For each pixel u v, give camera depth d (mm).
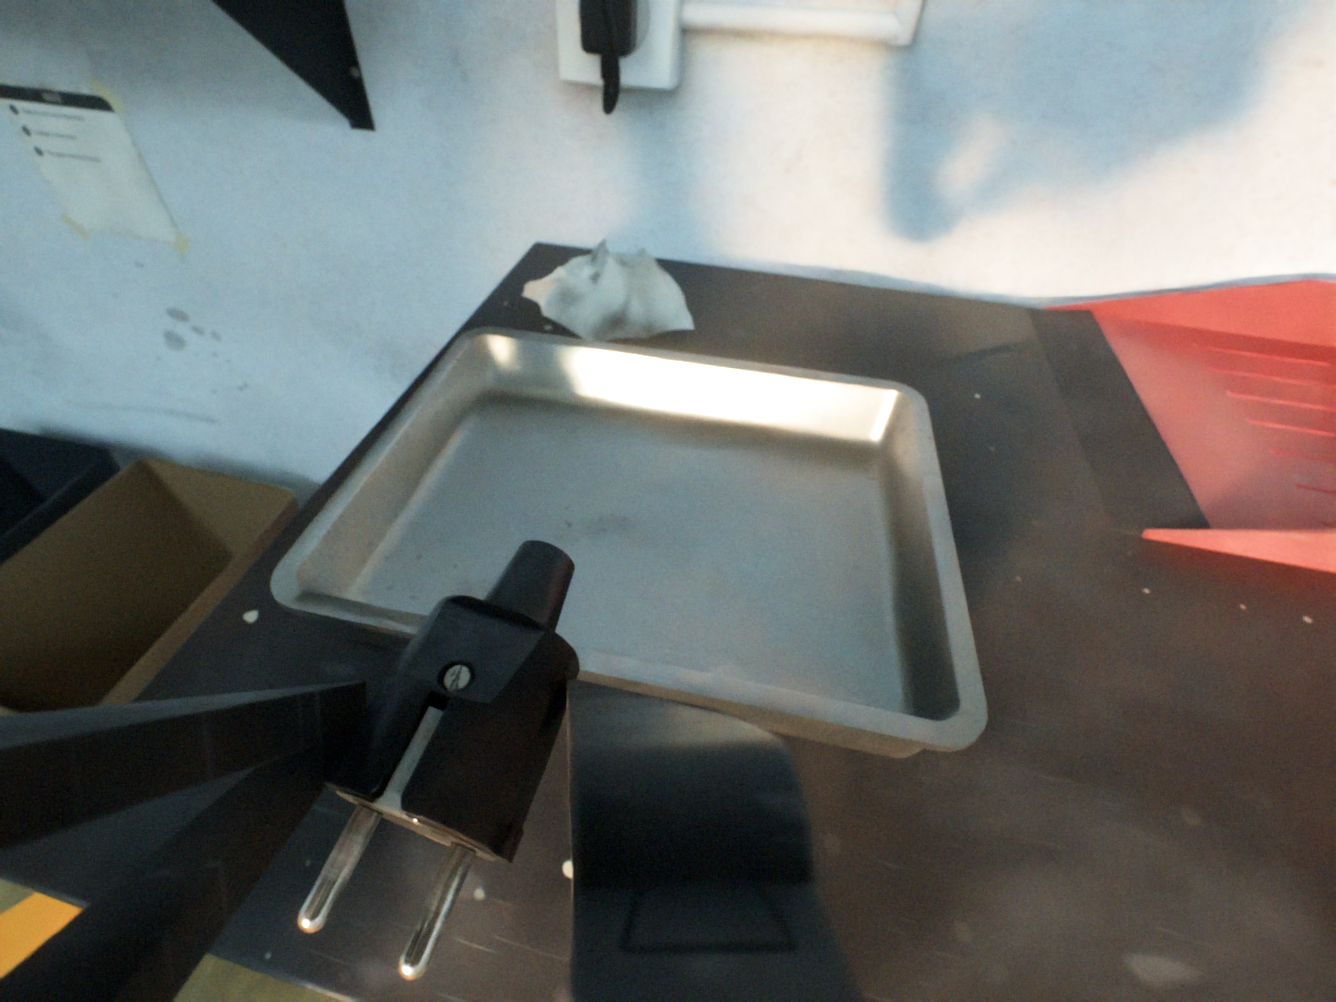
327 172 584
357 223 614
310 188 600
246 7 412
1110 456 361
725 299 491
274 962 189
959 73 419
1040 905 204
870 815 222
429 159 551
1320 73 376
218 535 997
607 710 79
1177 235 451
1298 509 331
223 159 602
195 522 989
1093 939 197
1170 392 405
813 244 519
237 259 682
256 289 705
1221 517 325
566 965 190
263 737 95
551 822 219
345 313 697
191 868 86
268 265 677
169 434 948
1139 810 225
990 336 459
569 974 189
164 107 580
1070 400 402
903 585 282
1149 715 251
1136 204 444
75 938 77
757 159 485
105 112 597
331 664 260
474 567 293
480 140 528
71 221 701
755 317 472
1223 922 201
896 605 279
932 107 435
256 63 531
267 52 522
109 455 912
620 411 379
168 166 623
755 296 495
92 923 78
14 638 786
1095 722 249
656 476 339
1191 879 210
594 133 502
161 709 83
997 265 494
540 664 115
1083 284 488
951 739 202
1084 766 236
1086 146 428
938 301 496
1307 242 434
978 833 219
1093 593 294
